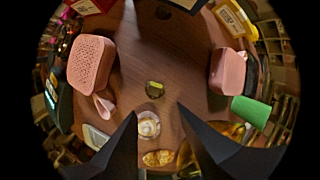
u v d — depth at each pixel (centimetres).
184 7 8.3
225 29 11.3
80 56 5.5
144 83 11.7
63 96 6.1
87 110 10.8
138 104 12.3
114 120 12.3
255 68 15.4
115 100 11.5
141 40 10.1
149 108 12.8
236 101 14.6
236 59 9.1
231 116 17.7
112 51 7.9
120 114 12.2
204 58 12.2
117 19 8.1
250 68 14.7
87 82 6.6
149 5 8.3
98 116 11.5
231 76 9.6
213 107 15.1
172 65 11.7
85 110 10.7
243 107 12.0
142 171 78.0
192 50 11.6
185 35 10.8
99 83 7.8
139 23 9.2
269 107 5.4
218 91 10.7
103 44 6.0
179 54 11.5
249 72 14.8
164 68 11.6
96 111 11.2
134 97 11.9
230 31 11.0
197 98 13.8
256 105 8.7
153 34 10.1
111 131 12.7
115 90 11.2
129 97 11.8
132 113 6.4
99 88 8.1
